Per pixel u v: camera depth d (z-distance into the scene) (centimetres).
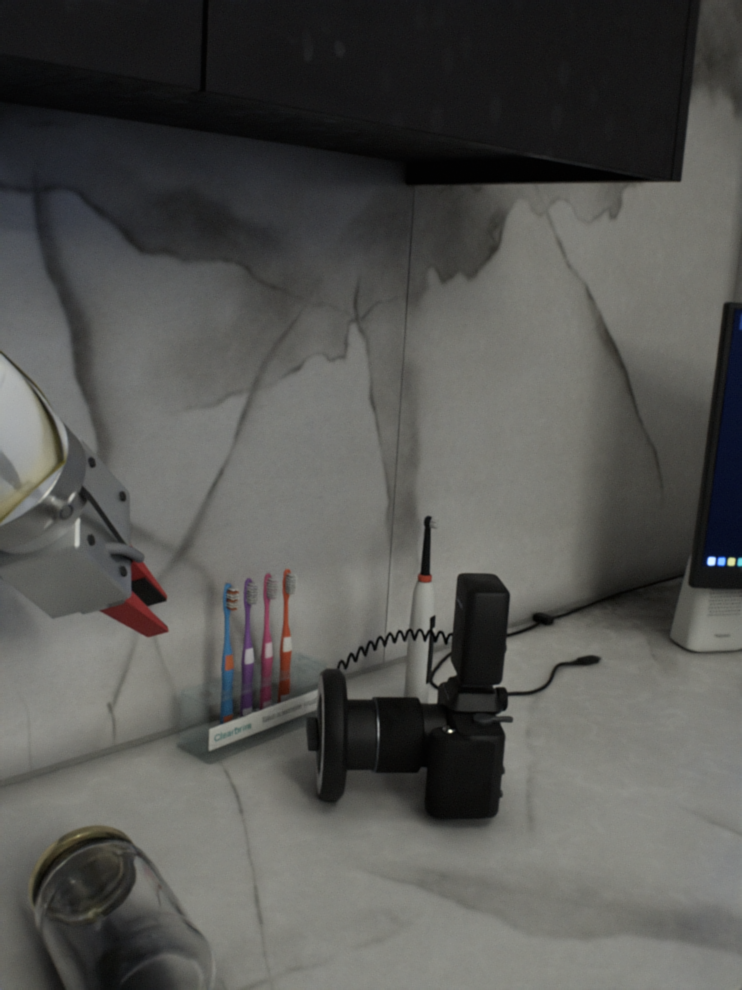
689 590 145.8
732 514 134.4
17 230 89.3
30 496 49.6
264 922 80.5
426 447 131.6
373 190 116.9
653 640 149.3
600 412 157.4
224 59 60.3
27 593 55.6
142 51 56.6
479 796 94.5
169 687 110.5
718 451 132.3
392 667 133.8
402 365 125.9
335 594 125.3
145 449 102.7
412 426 129.0
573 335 148.8
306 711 115.7
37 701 99.7
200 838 91.7
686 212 163.5
